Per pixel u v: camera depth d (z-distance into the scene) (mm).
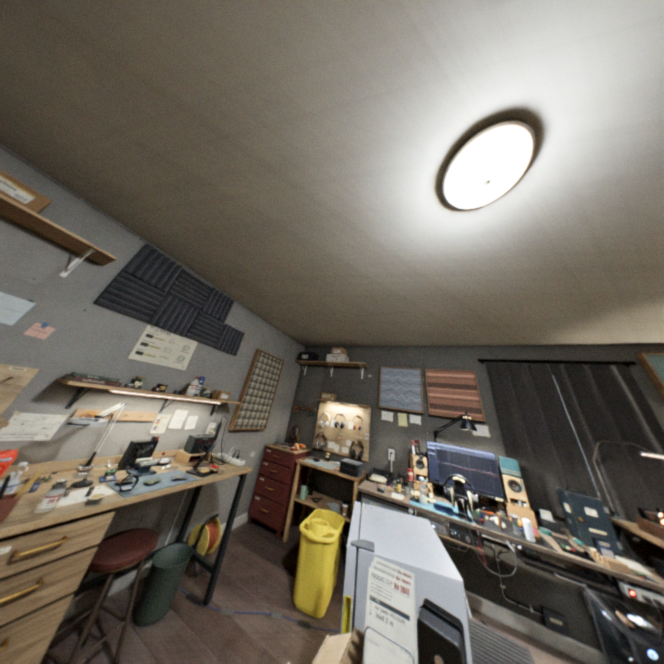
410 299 1782
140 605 1173
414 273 1467
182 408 1726
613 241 1033
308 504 2091
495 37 554
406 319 2136
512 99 650
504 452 1946
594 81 596
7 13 638
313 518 1819
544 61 577
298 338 3275
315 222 1188
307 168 926
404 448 2293
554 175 817
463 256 1261
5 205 947
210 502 1897
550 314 1686
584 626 1379
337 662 229
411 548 836
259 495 2300
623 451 1631
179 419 1697
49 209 1154
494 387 2202
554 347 2178
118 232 1420
